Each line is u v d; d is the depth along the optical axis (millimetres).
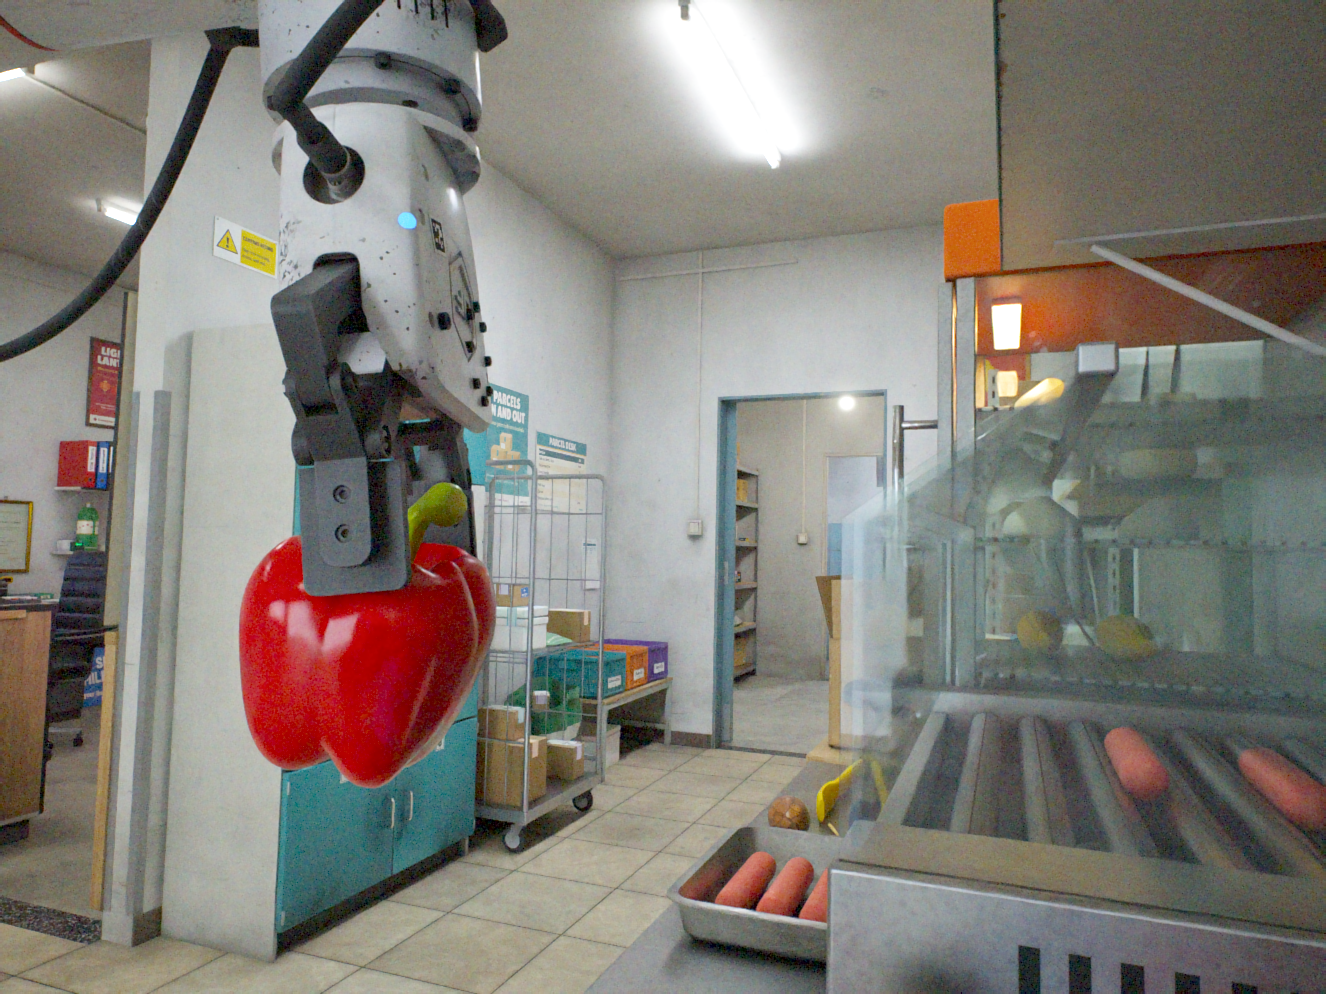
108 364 6395
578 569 5151
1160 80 489
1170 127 542
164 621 2630
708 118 3777
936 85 3477
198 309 2742
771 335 5236
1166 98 508
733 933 654
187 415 2704
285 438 2545
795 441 8328
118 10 346
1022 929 312
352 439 264
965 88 3496
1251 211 669
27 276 5866
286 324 245
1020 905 313
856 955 332
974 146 3986
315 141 267
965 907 319
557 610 3889
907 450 4910
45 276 5989
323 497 268
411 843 2977
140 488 2632
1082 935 305
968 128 3820
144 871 2568
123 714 2600
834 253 5129
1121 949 301
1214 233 704
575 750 3809
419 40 308
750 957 649
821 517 8194
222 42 387
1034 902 311
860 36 3160
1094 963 303
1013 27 443
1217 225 693
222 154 2828
